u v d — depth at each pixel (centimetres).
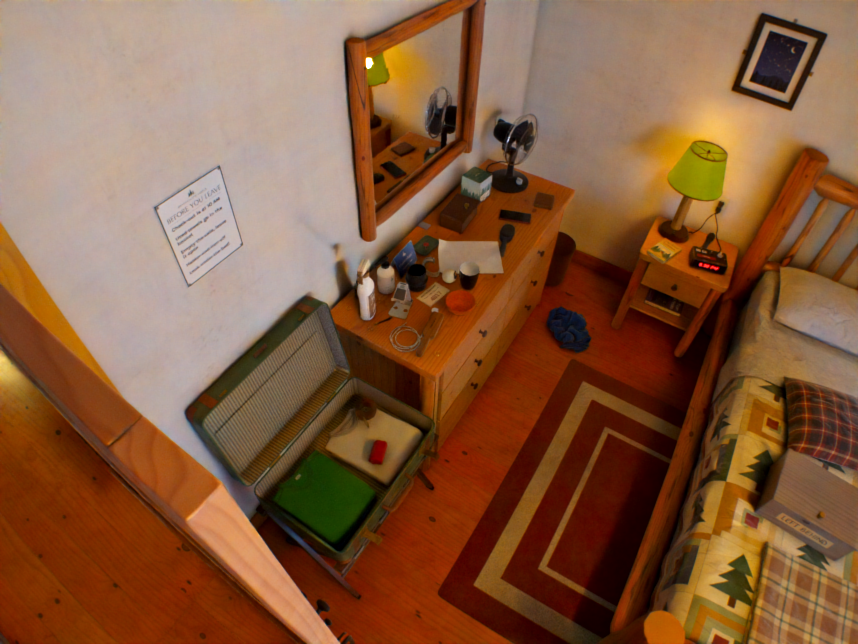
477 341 229.1
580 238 346.6
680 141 268.3
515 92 286.1
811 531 163.0
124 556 223.7
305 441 205.0
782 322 233.9
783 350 229.3
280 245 168.1
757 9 208.6
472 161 275.4
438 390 215.2
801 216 255.9
